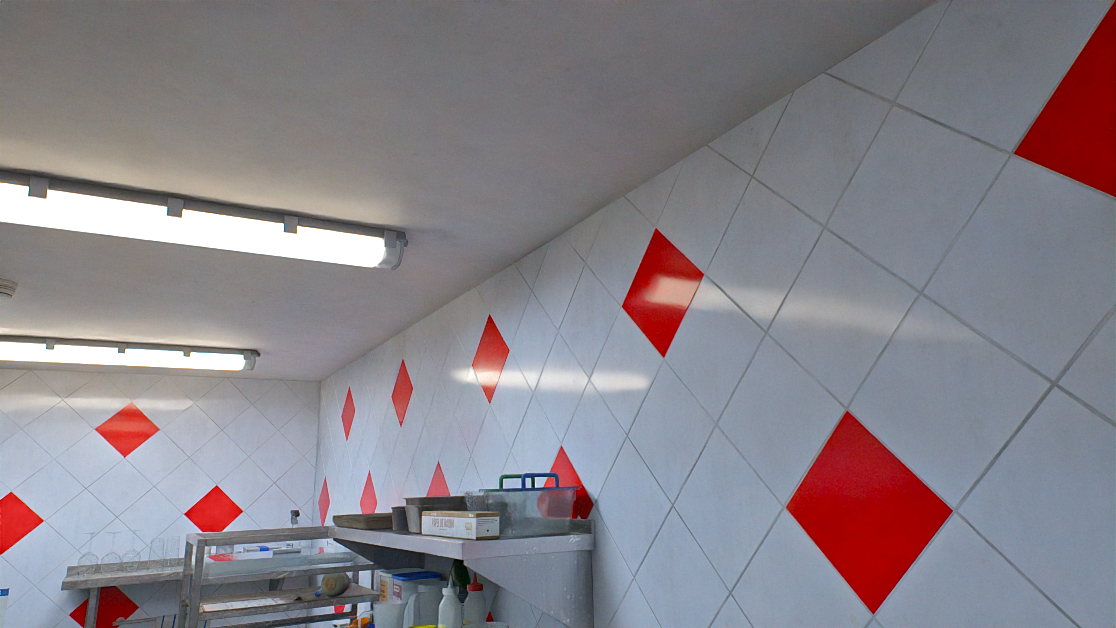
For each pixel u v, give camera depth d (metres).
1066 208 0.865
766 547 1.209
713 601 1.304
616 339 1.650
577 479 1.737
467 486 2.299
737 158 1.359
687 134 1.401
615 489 1.597
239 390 4.098
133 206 1.576
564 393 1.829
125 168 1.488
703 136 1.411
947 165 0.997
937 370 0.981
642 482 1.516
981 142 0.961
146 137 1.363
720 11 1.042
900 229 1.049
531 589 1.563
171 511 3.817
